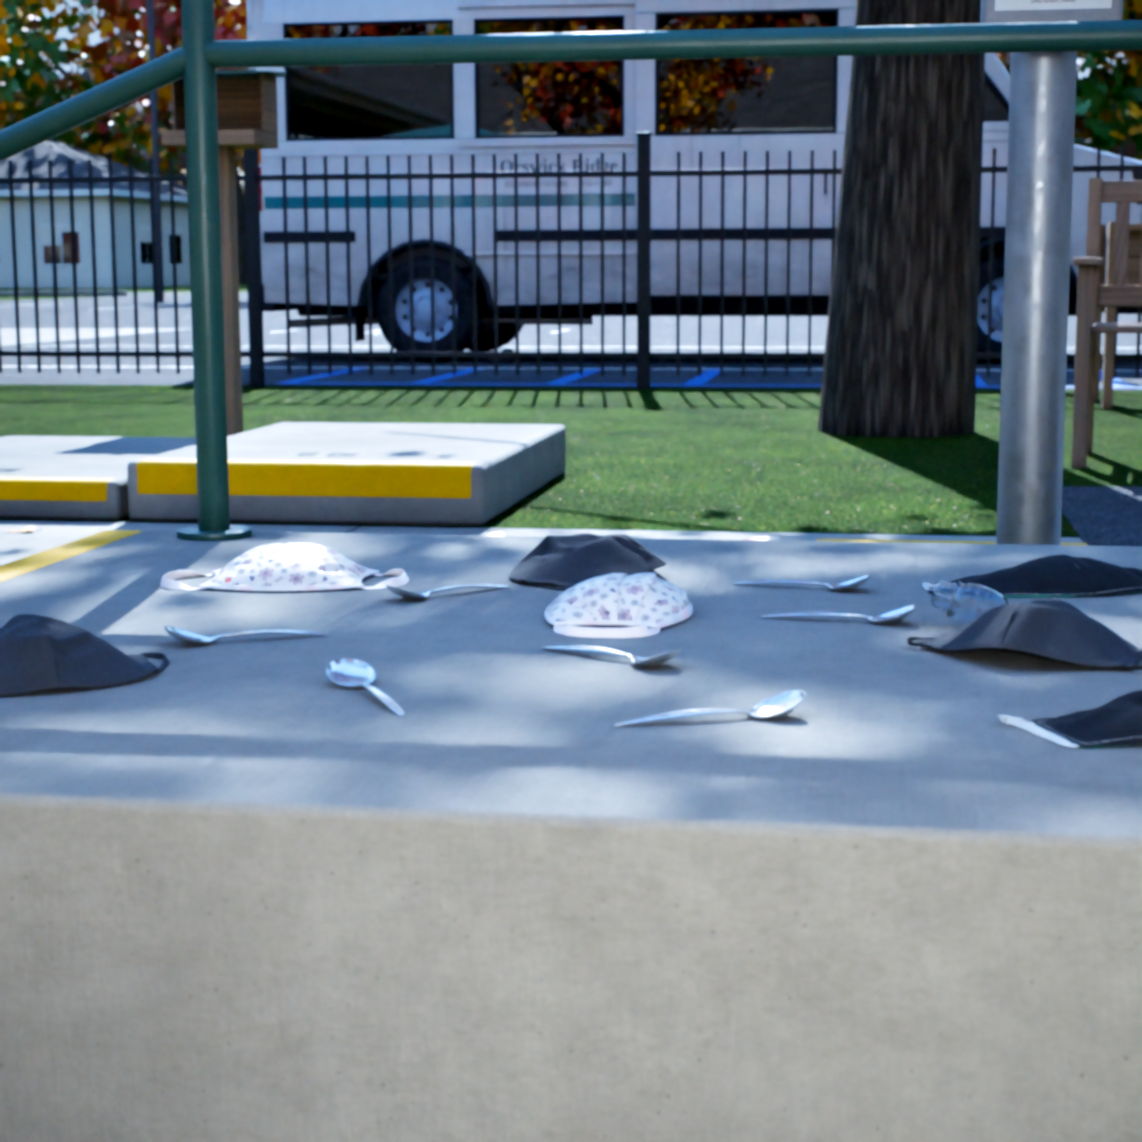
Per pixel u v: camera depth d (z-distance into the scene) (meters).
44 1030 1.214
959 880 1.113
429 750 1.300
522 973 1.161
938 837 1.112
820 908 1.128
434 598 1.901
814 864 1.124
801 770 1.244
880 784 1.210
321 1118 1.195
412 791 1.198
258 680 1.524
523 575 1.994
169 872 1.185
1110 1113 1.120
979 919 1.115
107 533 2.370
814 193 12.524
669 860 1.137
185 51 2.256
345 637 1.701
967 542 4.429
